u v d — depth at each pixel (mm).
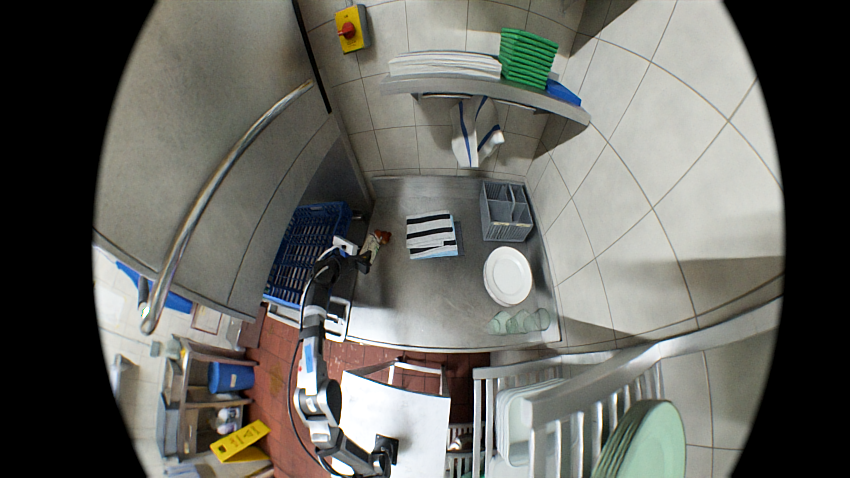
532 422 122
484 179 773
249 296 213
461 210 839
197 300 96
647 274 177
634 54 116
